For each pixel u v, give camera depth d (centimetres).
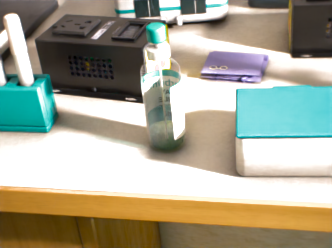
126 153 53.1
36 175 51.5
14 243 59.8
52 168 52.2
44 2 87.0
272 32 72.7
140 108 59.8
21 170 52.4
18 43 53.1
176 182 48.7
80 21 64.6
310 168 46.9
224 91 61.1
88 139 55.7
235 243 86.7
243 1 82.7
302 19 64.4
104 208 49.3
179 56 69.4
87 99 62.5
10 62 72.6
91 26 63.3
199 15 75.7
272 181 47.6
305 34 65.3
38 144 55.8
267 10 79.0
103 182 49.7
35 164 53.0
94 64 64.3
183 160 51.3
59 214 50.9
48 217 56.5
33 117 56.5
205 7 74.9
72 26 63.6
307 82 61.1
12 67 71.3
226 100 59.5
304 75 62.4
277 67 64.6
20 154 54.6
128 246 69.7
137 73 60.0
